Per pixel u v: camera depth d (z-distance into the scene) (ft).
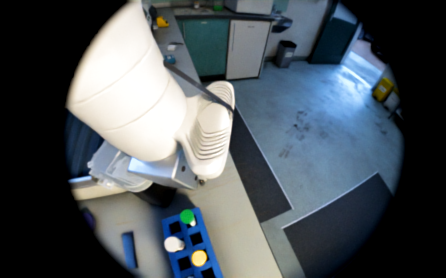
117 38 0.176
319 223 3.765
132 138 0.311
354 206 4.121
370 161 5.304
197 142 0.366
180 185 0.565
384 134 6.470
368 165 5.171
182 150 0.492
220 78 7.528
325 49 9.758
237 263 0.889
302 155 5.151
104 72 0.188
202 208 1.086
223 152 0.370
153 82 0.271
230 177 1.263
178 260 0.757
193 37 5.435
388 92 7.851
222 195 1.162
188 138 0.377
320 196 4.268
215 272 0.724
